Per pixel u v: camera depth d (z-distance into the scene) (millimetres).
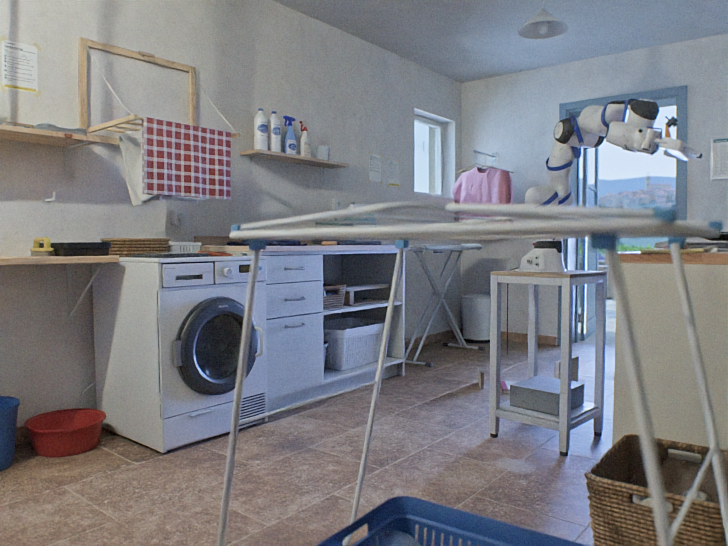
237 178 3503
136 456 2421
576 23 4048
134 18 2937
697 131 4329
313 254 3217
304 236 1017
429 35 4317
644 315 1921
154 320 2415
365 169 4474
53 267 2663
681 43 4365
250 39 3546
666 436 1888
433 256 5285
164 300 2407
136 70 2959
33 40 2552
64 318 2709
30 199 2572
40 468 2268
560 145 2479
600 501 1545
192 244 3012
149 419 2477
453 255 5570
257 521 1847
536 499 1993
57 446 2381
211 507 1946
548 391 2512
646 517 1469
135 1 2937
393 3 3733
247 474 2237
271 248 2918
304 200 3960
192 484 2137
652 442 710
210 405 2604
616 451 1785
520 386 2608
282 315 3020
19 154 2528
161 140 2593
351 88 4317
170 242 3153
